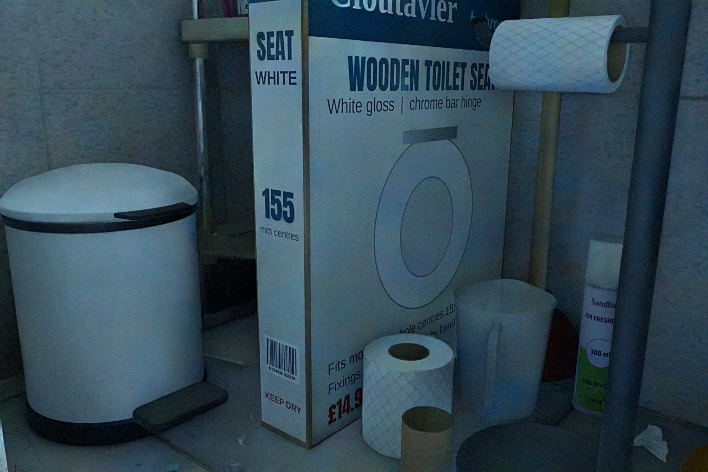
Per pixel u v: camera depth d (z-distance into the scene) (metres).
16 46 0.733
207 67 0.939
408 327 0.750
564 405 0.737
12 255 0.626
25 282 0.618
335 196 0.609
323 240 0.606
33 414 0.660
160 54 0.876
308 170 0.575
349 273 0.645
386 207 0.676
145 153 0.884
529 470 0.585
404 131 0.679
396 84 0.654
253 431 0.677
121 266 0.611
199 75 0.878
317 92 0.566
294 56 0.554
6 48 0.725
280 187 0.597
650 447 0.631
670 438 0.670
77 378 0.628
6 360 0.782
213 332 0.943
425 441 0.499
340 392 0.667
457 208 0.793
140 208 0.608
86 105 0.808
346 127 0.605
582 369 0.714
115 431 0.644
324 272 0.615
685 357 0.687
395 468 0.614
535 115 0.872
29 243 0.602
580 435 0.646
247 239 0.889
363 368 0.648
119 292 0.616
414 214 0.720
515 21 0.526
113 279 0.611
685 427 0.692
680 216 0.665
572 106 0.836
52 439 0.650
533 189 0.894
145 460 0.623
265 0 0.565
